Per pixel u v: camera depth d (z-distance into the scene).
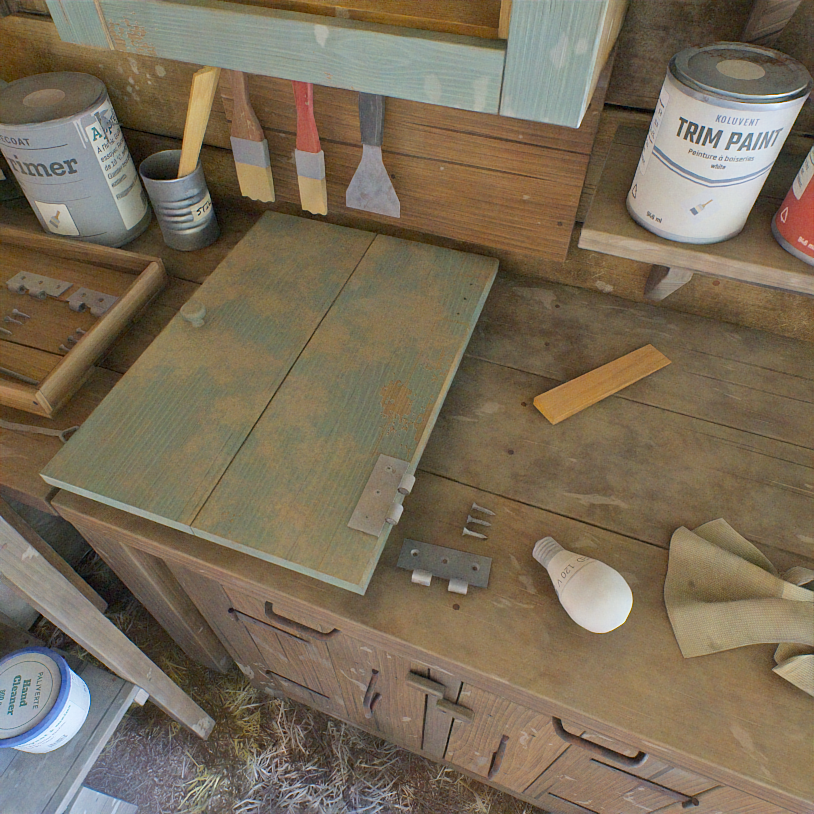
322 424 0.668
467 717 0.802
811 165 0.505
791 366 0.765
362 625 0.569
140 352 0.793
